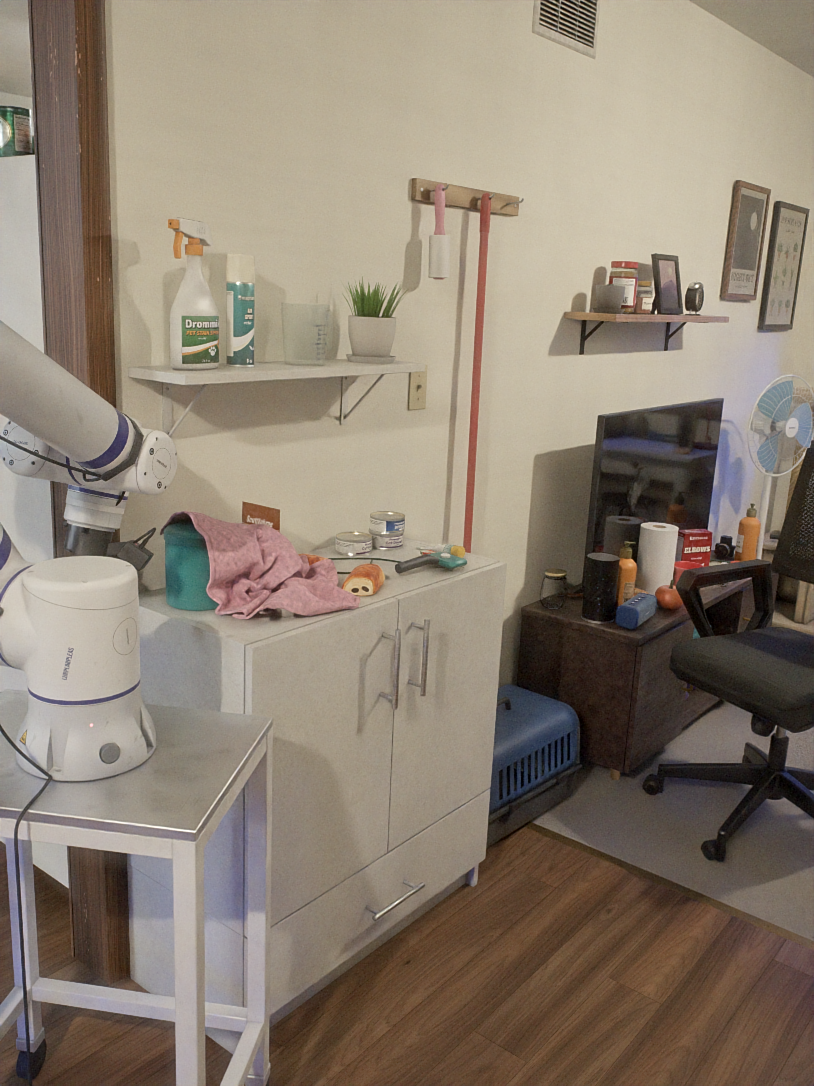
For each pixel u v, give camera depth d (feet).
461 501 9.217
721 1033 6.704
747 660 8.815
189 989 4.382
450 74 7.929
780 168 13.827
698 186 11.884
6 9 12.480
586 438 10.893
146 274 6.061
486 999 6.923
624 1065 6.385
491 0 8.154
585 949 7.503
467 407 9.002
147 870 6.592
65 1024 6.513
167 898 6.496
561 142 9.375
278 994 6.326
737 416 14.366
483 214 8.382
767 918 7.985
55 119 5.629
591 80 9.577
